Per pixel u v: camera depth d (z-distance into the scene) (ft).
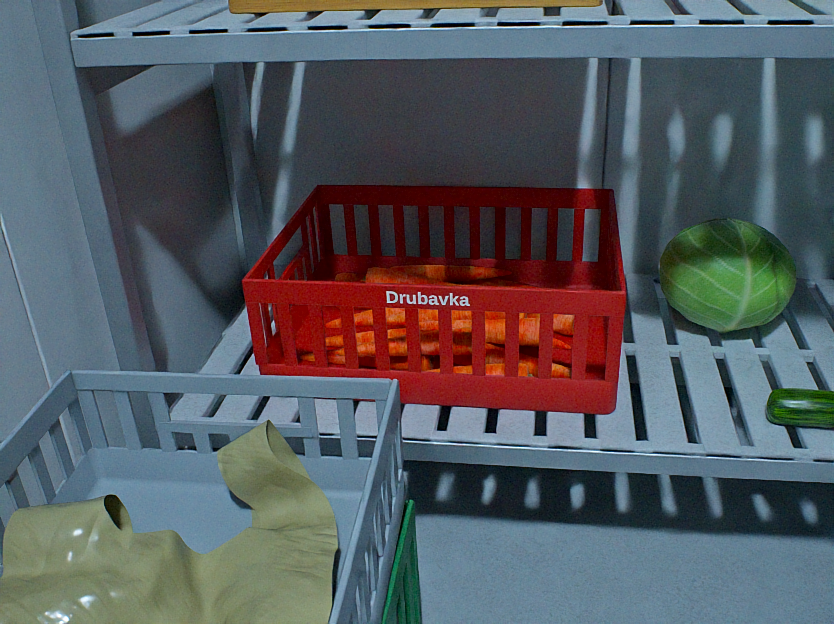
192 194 3.694
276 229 4.169
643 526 3.332
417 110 3.770
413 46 2.232
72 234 2.764
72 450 2.806
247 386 2.324
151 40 2.331
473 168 3.862
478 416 2.953
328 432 2.919
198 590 2.120
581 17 2.142
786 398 2.771
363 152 3.905
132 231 3.170
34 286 2.564
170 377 2.341
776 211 3.740
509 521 3.396
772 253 3.115
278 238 3.210
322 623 1.854
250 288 2.898
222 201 4.037
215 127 3.918
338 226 4.109
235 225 4.195
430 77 3.689
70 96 2.442
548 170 3.812
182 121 3.564
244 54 2.311
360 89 3.763
